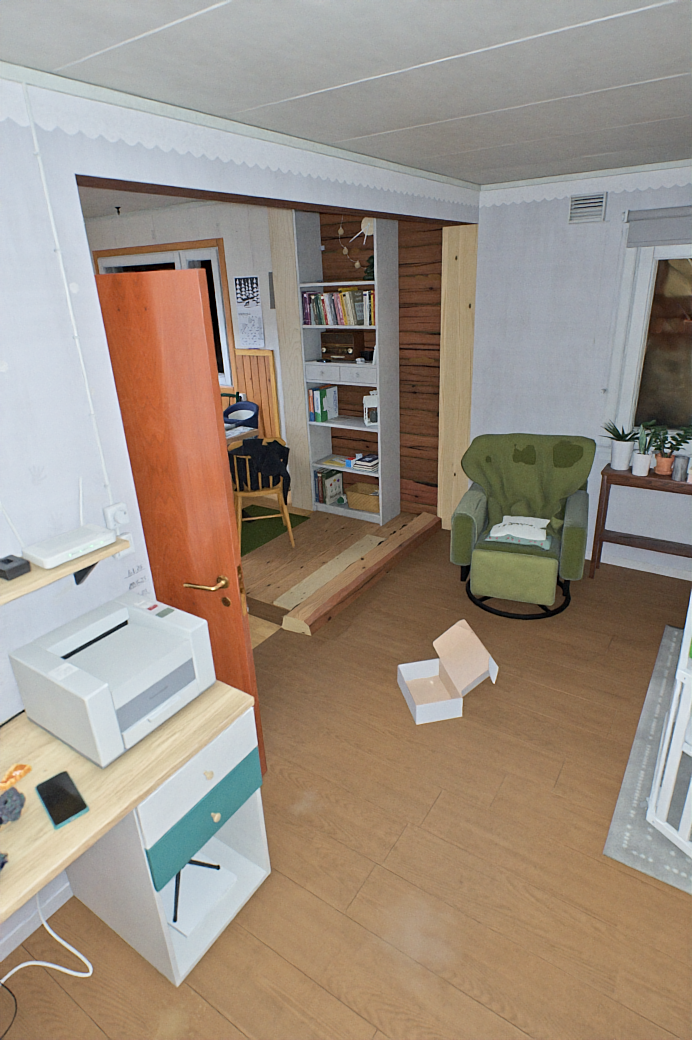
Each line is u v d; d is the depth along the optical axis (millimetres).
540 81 1595
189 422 1758
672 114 2011
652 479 3215
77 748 1416
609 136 2309
